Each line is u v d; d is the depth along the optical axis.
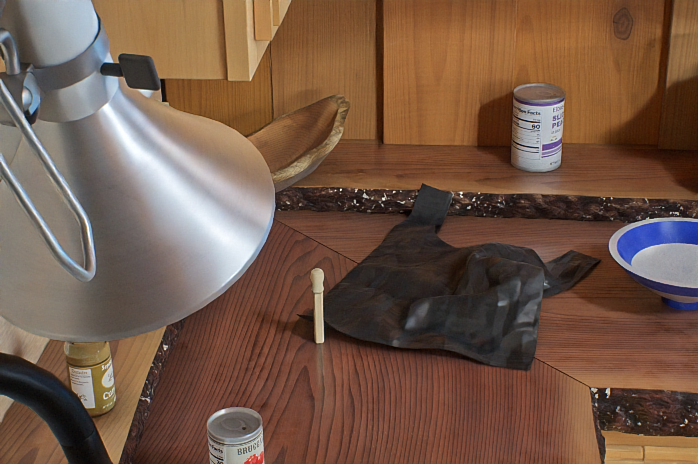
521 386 1.484
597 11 1.943
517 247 1.718
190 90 2.057
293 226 1.873
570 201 1.859
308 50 2.011
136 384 1.427
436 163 1.970
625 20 1.945
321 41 2.003
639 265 1.664
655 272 1.673
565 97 2.005
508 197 1.871
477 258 1.657
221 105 2.063
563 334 1.586
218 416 1.287
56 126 0.564
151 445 1.392
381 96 2.032
